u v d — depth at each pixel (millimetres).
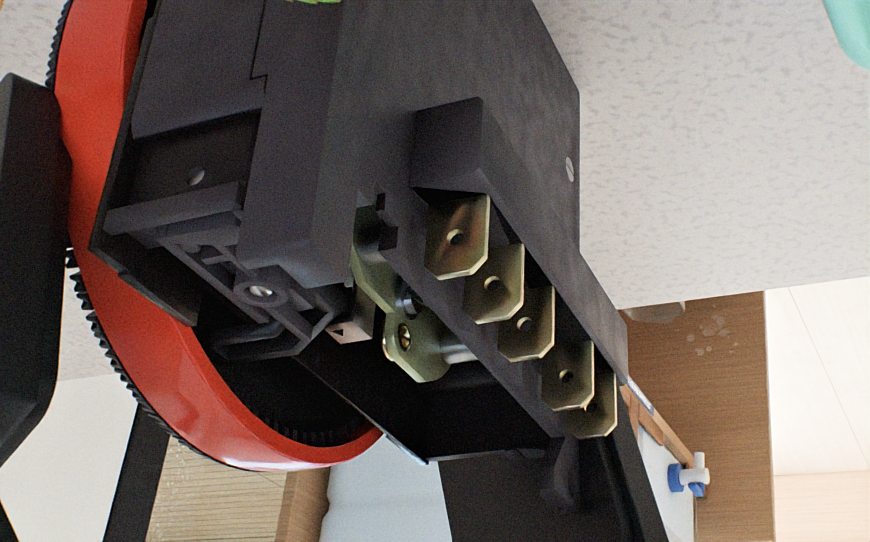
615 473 139
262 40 100
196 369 111
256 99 97
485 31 134
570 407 128
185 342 109
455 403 152
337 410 146
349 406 148
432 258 104
